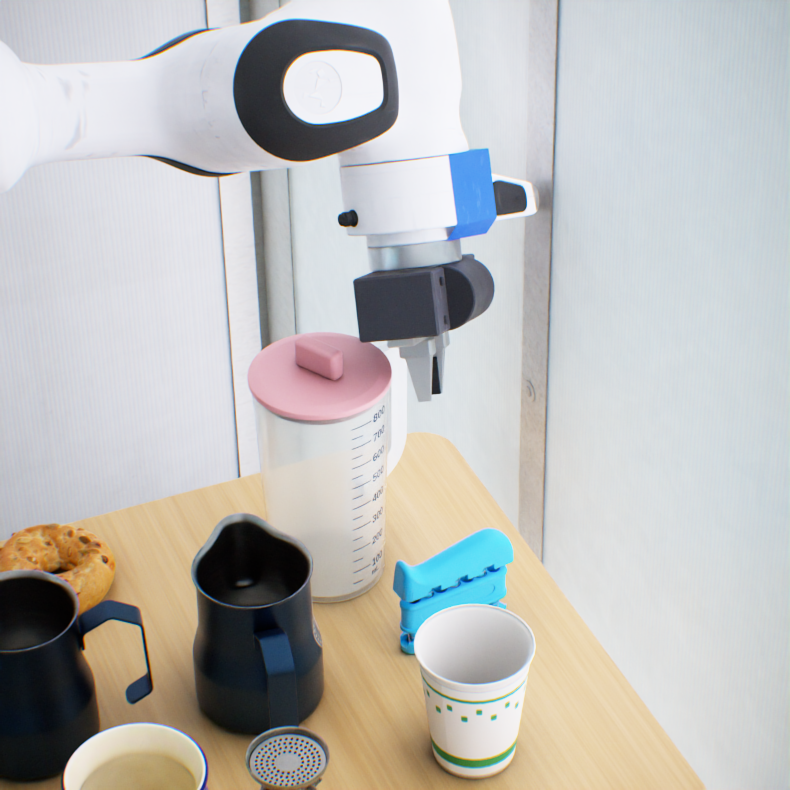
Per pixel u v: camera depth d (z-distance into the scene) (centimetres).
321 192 196.5
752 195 125.1
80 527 163.2
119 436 221.5
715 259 131.0
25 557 156.5
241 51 138.2
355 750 144.1
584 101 142.0
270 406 146.2
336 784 141.6
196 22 199.9
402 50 142.6
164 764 134.3
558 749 143.9
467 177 145.4
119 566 159.5
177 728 146.0
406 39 142.7
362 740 144.8
